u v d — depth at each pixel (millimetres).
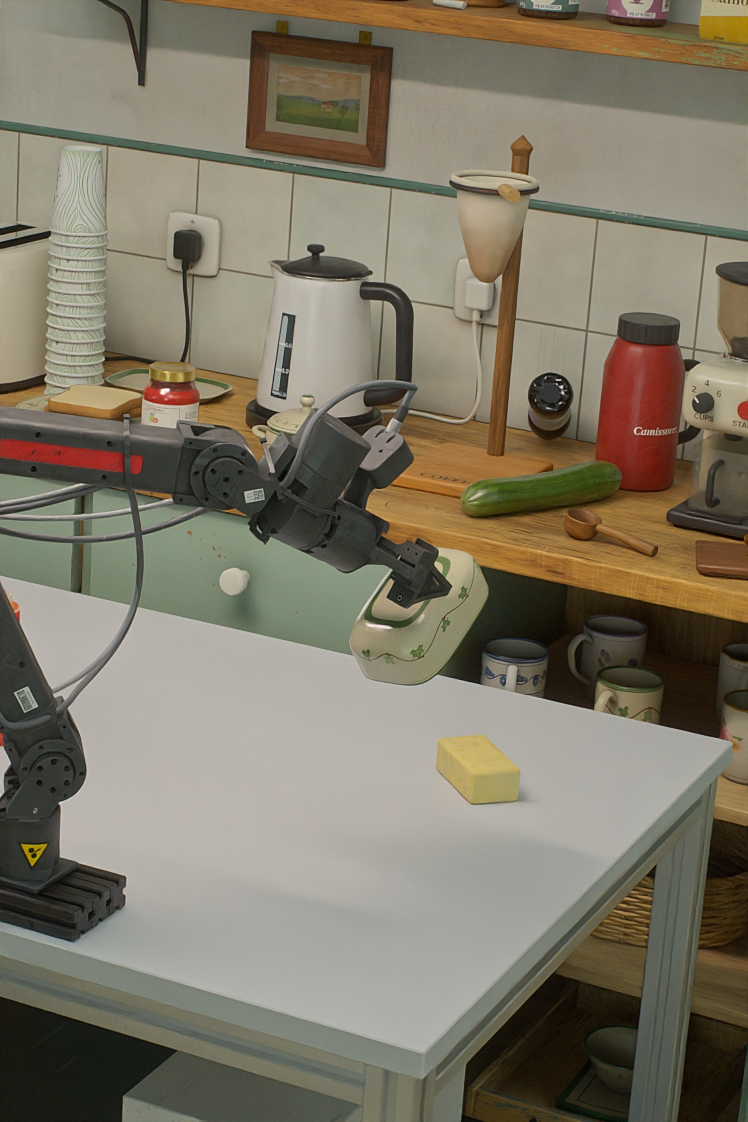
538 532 3011
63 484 3231
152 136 3617
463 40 3371
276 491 2196
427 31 3172
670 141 3279
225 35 3526
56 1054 3099
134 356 3708
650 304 3334
